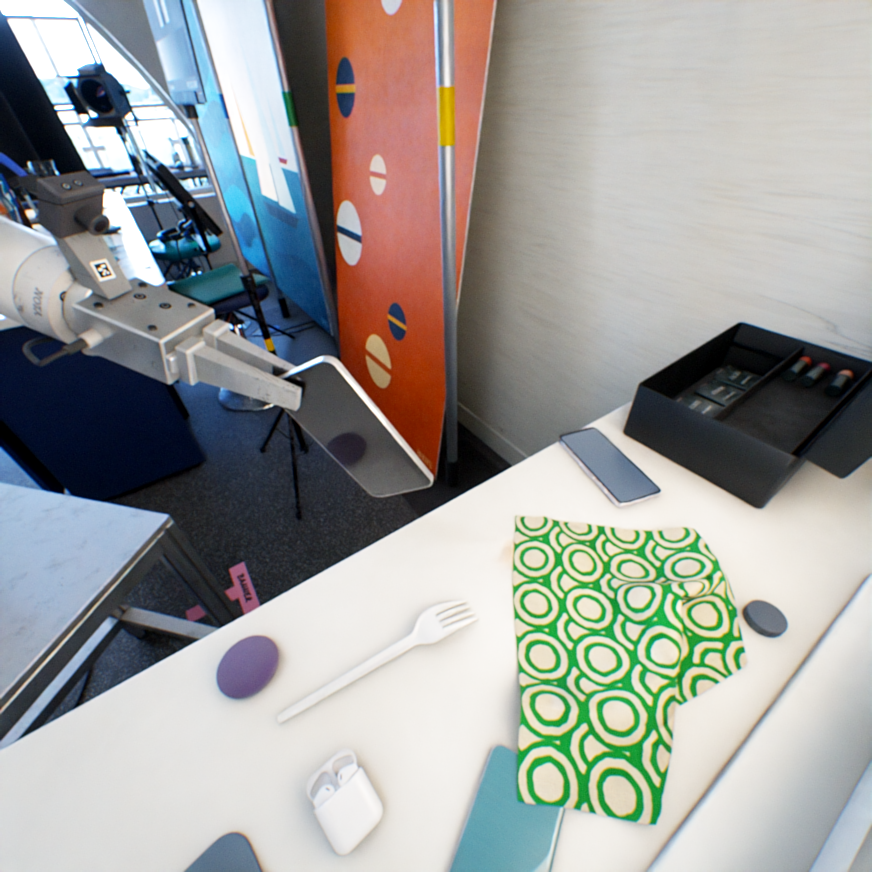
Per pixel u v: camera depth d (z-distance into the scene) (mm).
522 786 346
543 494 603
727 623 448
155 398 1499
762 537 536
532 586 492
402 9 1094
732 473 575
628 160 873
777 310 762
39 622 593
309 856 325
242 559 1408
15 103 2455
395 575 510
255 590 1319
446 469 1577
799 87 628
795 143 656
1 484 810
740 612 462
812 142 640
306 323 2809
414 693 410
